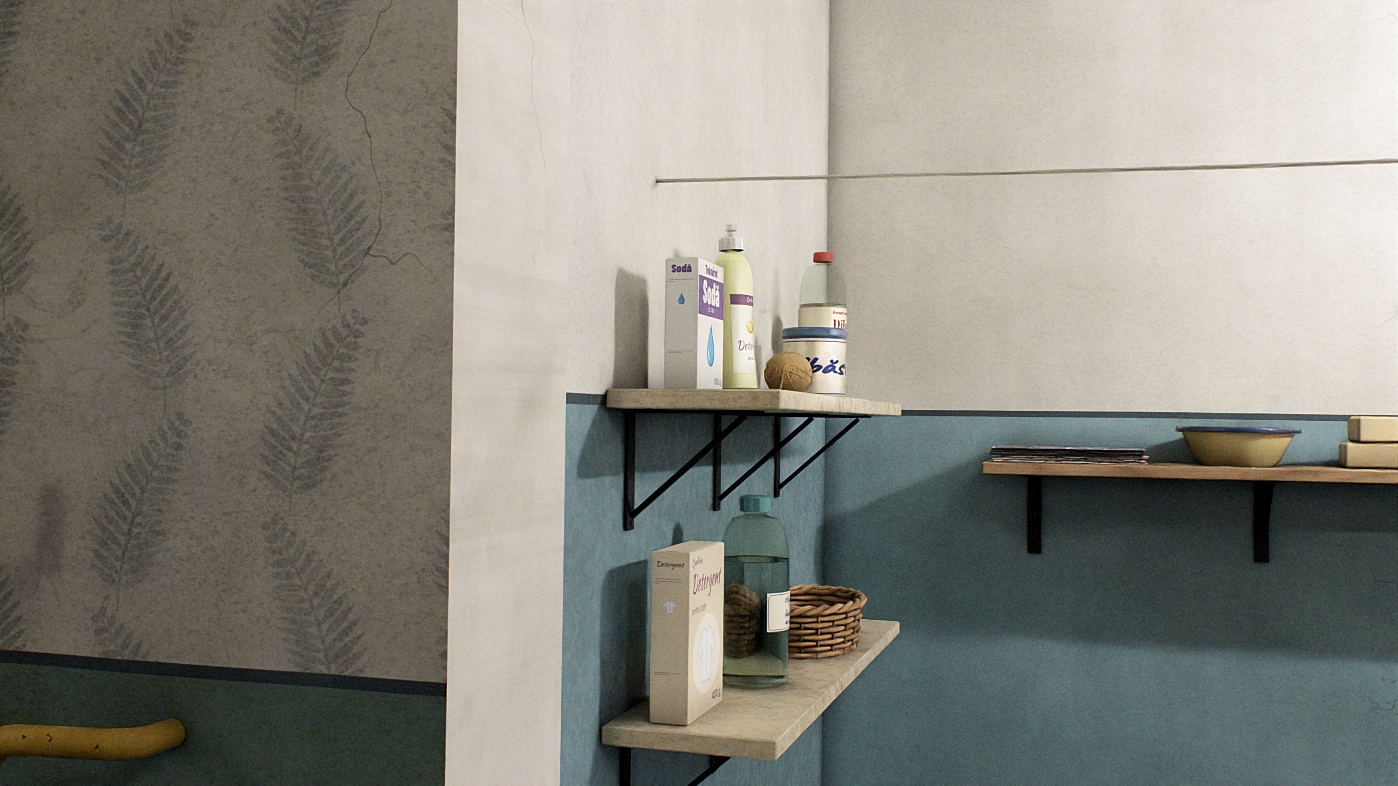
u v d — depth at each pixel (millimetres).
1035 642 2518
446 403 1122
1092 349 2500
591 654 1433
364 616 1140
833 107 2658
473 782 1164
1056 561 2510
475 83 1160
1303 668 2380
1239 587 2415
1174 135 2467
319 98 1166
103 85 1234
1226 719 2416
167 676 1198
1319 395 2384
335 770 1145
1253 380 2416
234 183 1190
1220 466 2257
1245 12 2436
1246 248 2425
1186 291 2454
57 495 1238
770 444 2209
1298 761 2379
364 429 1145
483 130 1175
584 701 1414
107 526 1221
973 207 2572
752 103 2081
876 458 2616
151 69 1219
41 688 1238
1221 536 2426
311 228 1165
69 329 1239
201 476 1192
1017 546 2532
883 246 2622
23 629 1246
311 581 1156
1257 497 2405
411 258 1135
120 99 1228
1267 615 2400
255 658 1171
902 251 2610
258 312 1179
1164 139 2472
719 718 1498
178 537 1198
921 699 2578
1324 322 2384
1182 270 2457
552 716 1331
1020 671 2525
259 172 1182
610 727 1454
